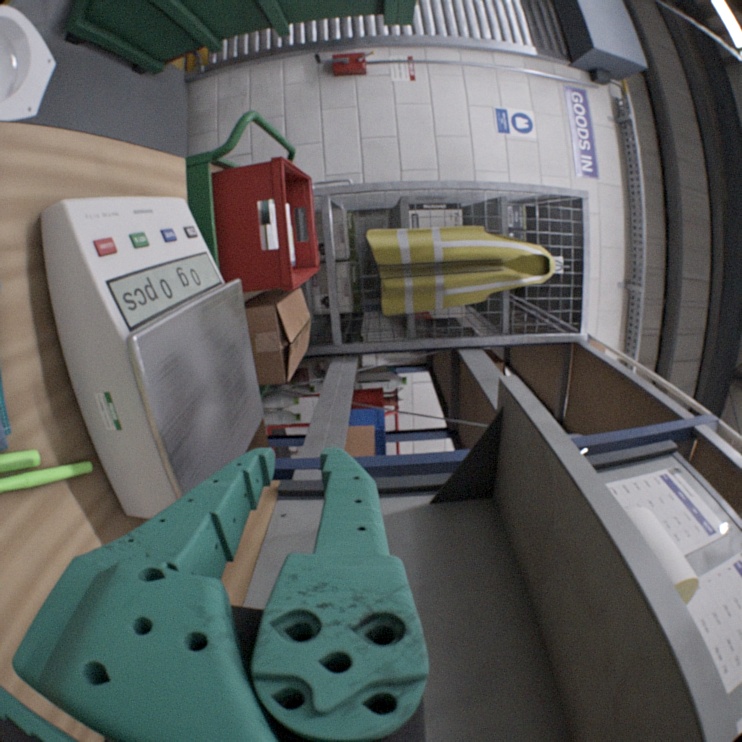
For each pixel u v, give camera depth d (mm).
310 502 602
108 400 269
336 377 1214
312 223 1122
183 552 64
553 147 1941
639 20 1337
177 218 385
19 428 200
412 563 463
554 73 1729
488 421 1129
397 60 1735
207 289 407
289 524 552
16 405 199
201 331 353
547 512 352
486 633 341
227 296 422
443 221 1316
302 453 802
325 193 1205
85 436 286
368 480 93
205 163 666
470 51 1725
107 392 266
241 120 635
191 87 1824
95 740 133
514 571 423
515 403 463
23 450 201
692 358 2563
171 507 79
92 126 1056
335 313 1357
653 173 2029
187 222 407
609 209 2055
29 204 195
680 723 69
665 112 1694
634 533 218
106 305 240
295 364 1021
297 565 51
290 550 498
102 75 983
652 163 1999
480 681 282
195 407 332
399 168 2058
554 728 201
